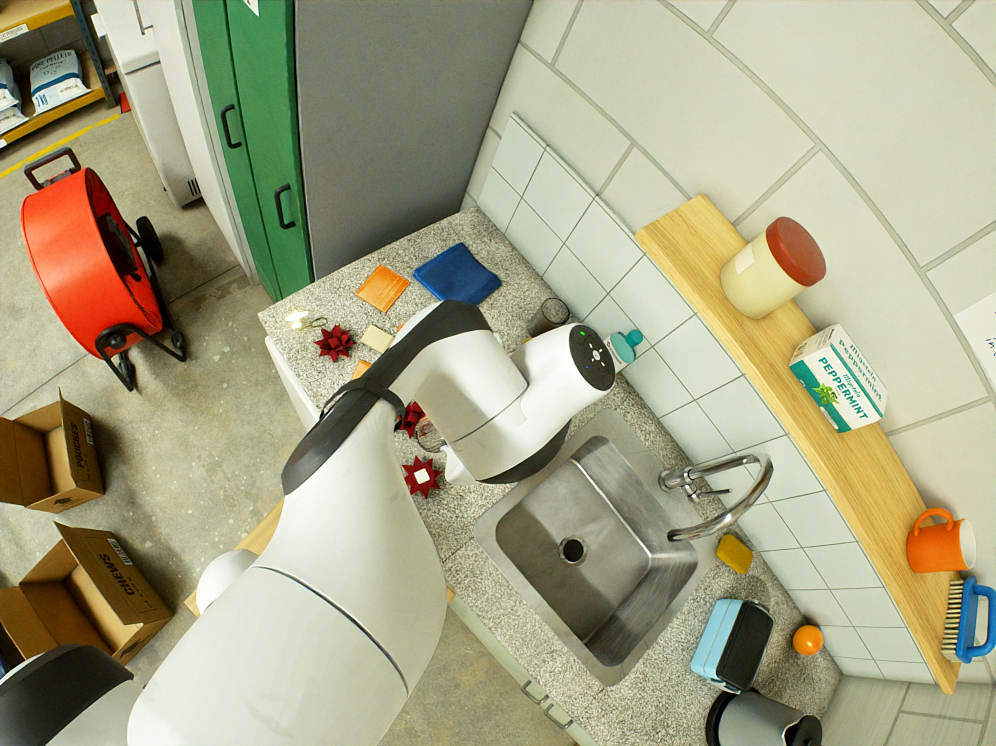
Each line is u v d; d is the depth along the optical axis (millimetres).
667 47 557
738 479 935
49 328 1387
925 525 574
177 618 1234
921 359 511
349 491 225
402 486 250
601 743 725
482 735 1404
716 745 767
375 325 910
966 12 258
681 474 912
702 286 568
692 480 899
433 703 1405
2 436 997
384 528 219
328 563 190
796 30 415
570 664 774
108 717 134
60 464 1248
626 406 1027
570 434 956
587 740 1024
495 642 1025
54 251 888
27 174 892
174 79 1020
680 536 682
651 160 701
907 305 495
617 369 927
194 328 1622
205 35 691
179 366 1551
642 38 575
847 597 823
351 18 486
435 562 233
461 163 1000
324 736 137
